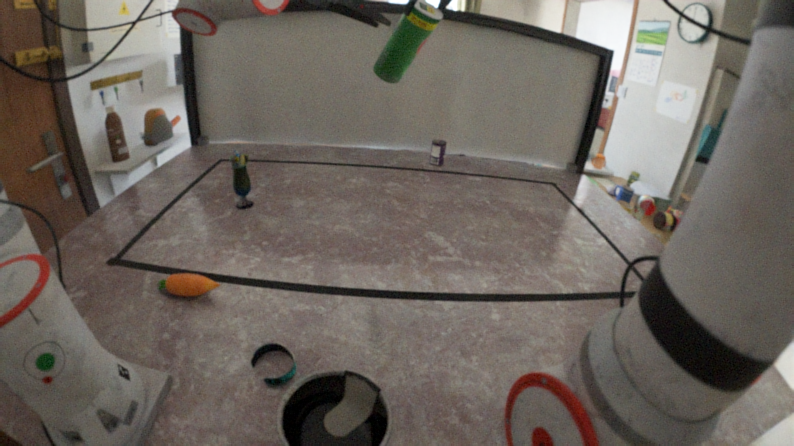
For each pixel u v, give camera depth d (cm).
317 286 55.5
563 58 106.8
